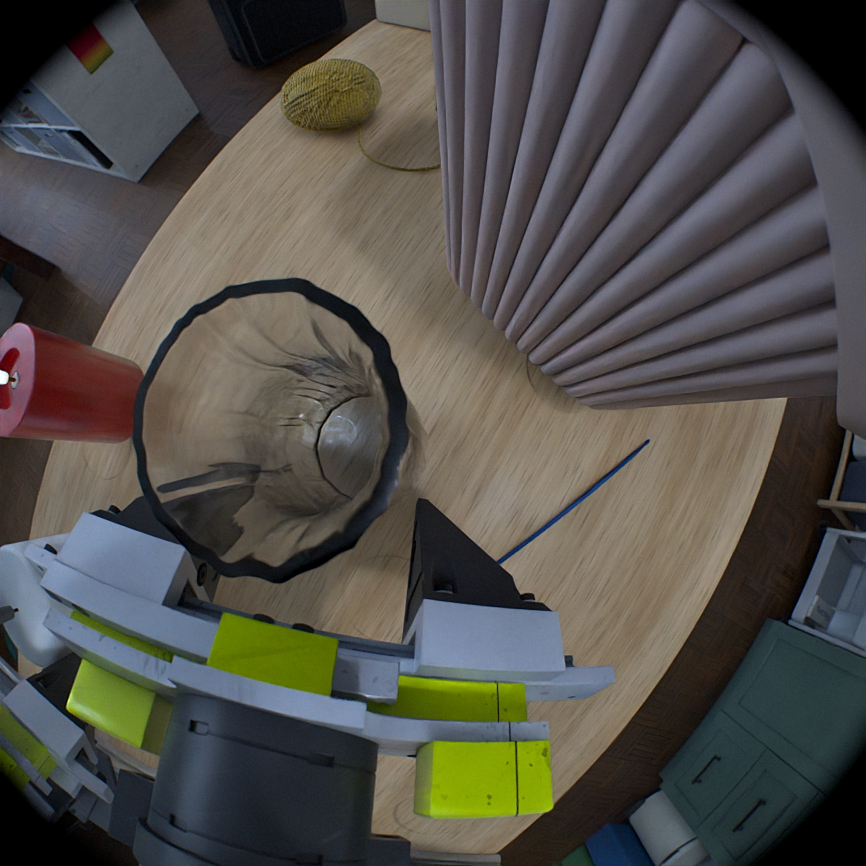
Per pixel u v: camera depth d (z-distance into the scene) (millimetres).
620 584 281
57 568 80
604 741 275
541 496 284
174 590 95
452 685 98
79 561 85
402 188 293
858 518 876
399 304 289
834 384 69
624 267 110
